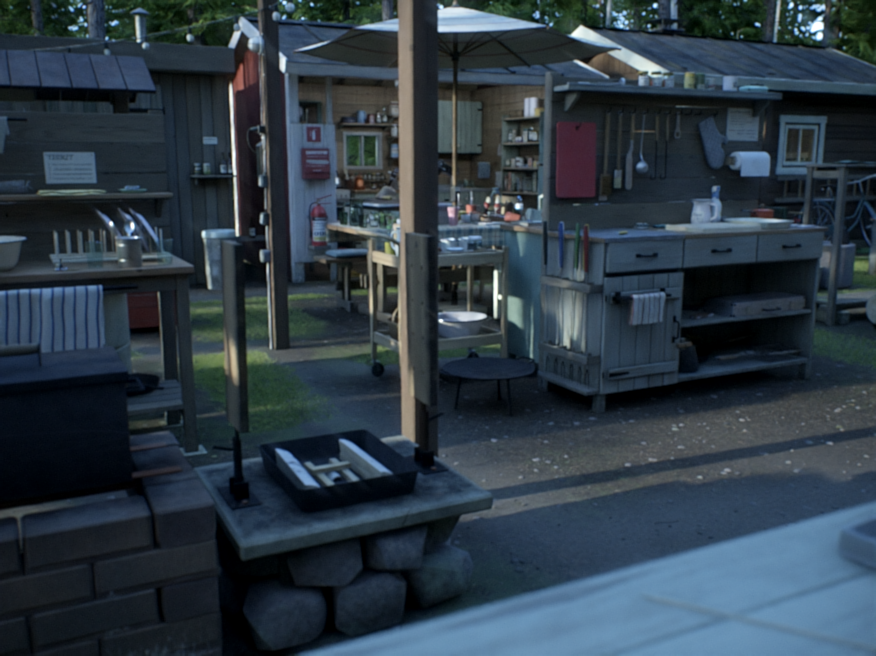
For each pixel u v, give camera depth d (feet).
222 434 12.624
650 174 15.229
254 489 7.603
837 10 92.694
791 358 15.734
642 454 11.728
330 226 21.678
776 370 16.500
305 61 26.398
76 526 5.894
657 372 13.914
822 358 17.500
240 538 6.611
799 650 2.344
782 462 11.421
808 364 15.739
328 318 22.126
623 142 14.839
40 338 10.394
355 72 27.179
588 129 14.390
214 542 6.371
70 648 6.014
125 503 6.291
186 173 27.113
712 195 15.588
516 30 21.786
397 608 7.294
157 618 6.276
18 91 13.324
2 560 5.700
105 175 12.117
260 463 8.263
